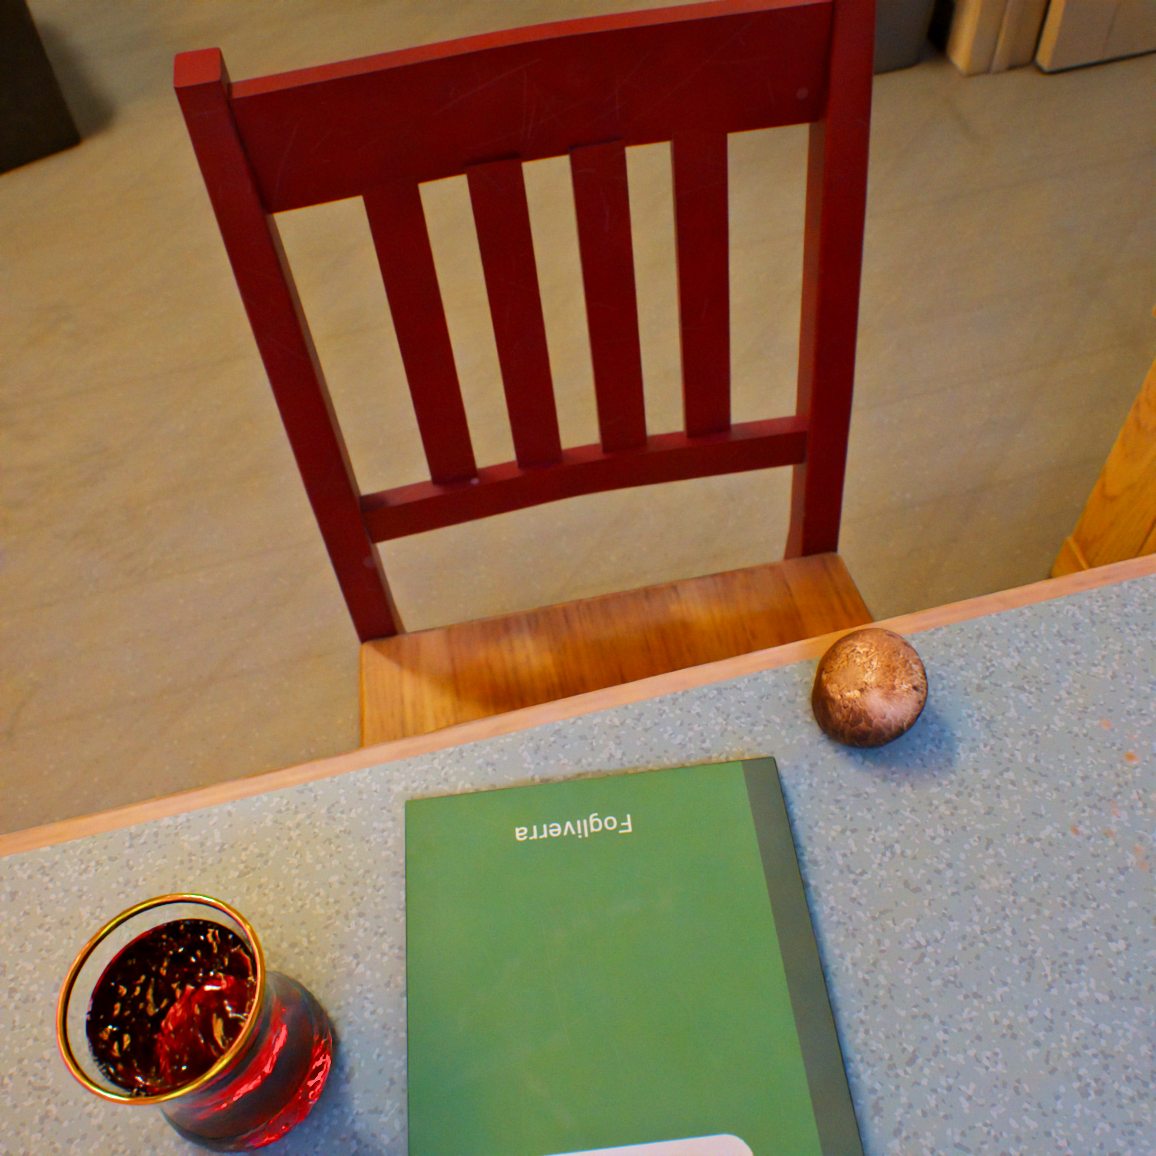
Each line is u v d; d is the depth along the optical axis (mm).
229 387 1684
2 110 1975
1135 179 1834
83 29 2350
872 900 423
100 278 1858
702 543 1454
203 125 583
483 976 405
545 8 2279
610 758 465
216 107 579
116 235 1924
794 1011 391
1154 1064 383
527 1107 378
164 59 2258
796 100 641
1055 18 1948
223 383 1690
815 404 768
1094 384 1574
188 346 1745
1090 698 467
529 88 614
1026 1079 383
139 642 1420
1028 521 1441
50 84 1985
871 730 439
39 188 2021
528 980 403
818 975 398
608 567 1441
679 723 472
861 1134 376
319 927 431
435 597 1431
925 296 1703
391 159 627
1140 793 441
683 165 661
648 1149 368
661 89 625
